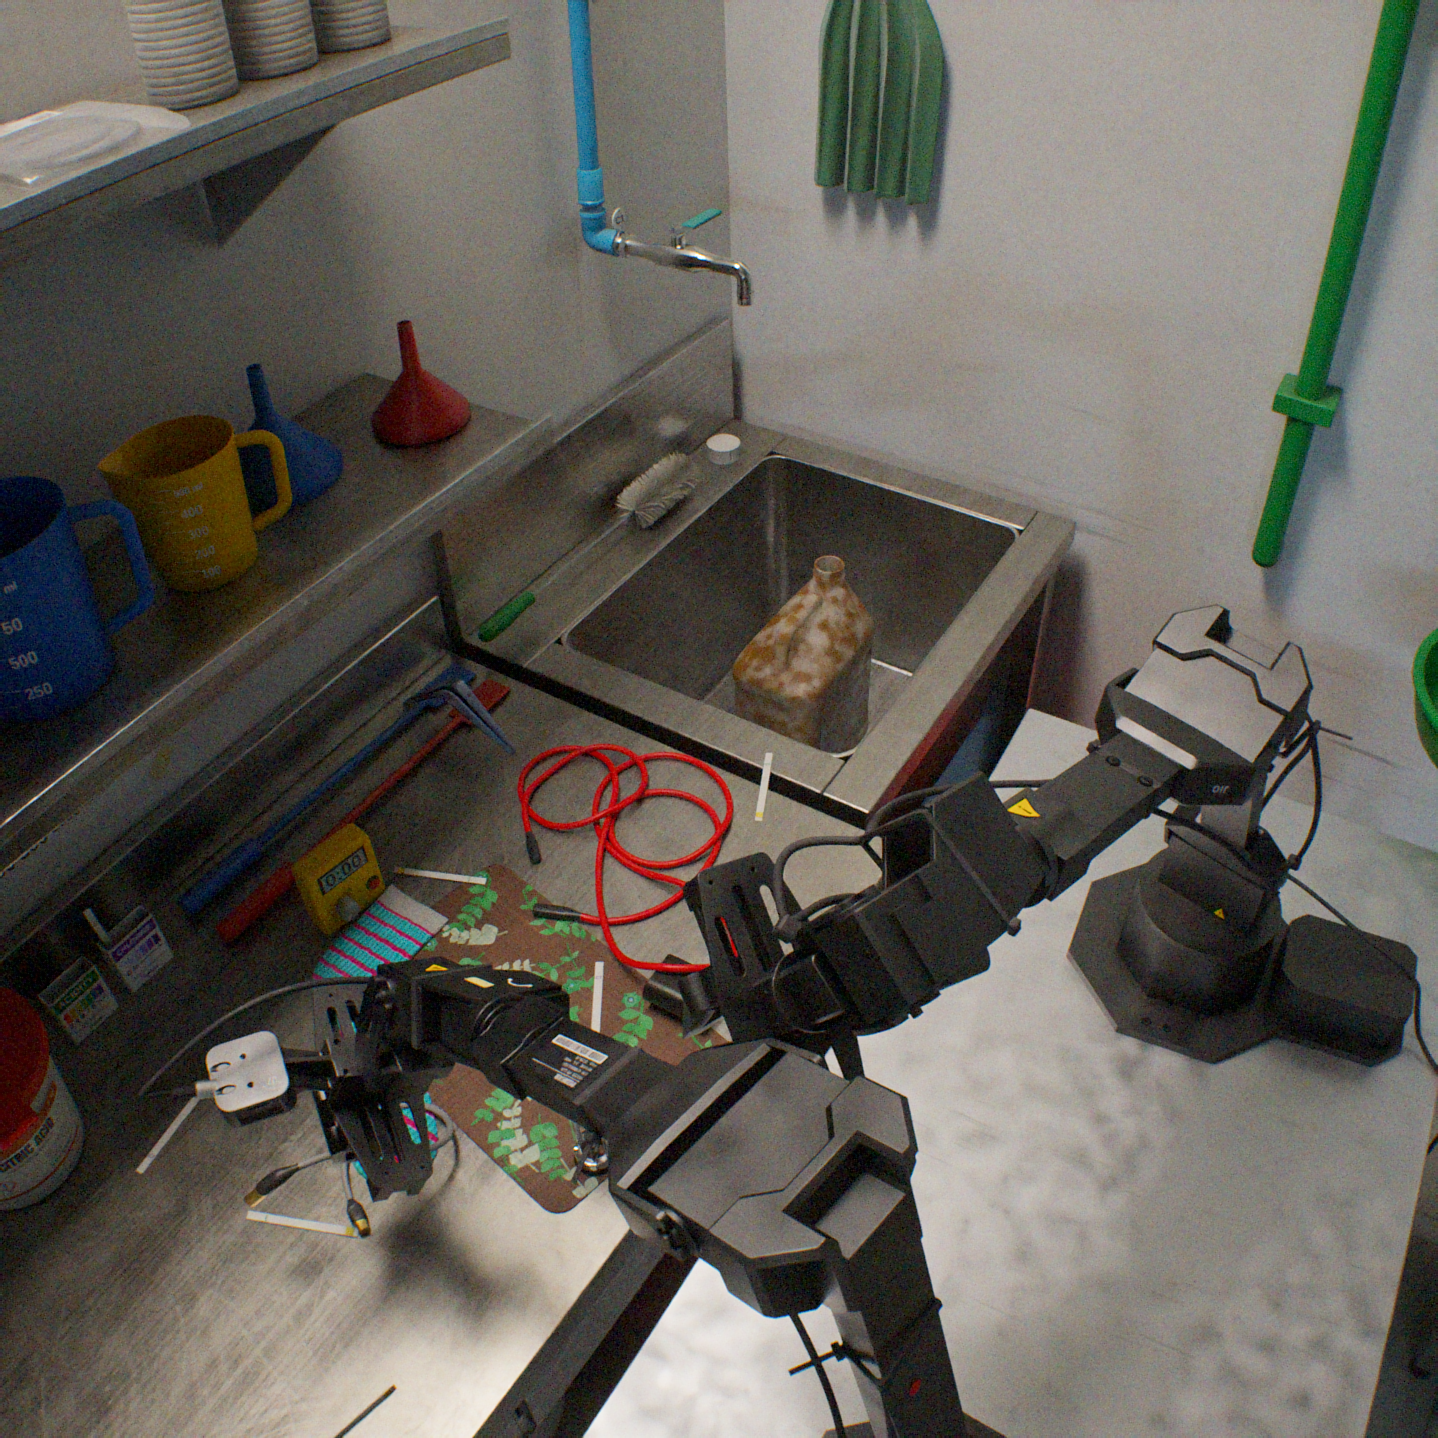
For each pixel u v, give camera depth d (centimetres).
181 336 98.9
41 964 104.9
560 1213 92.2
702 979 63.4
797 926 55.1
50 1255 88.6
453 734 132.6
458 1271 88.6
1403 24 102.5
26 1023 89.5
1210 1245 85.3
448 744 131.4
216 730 118.4
